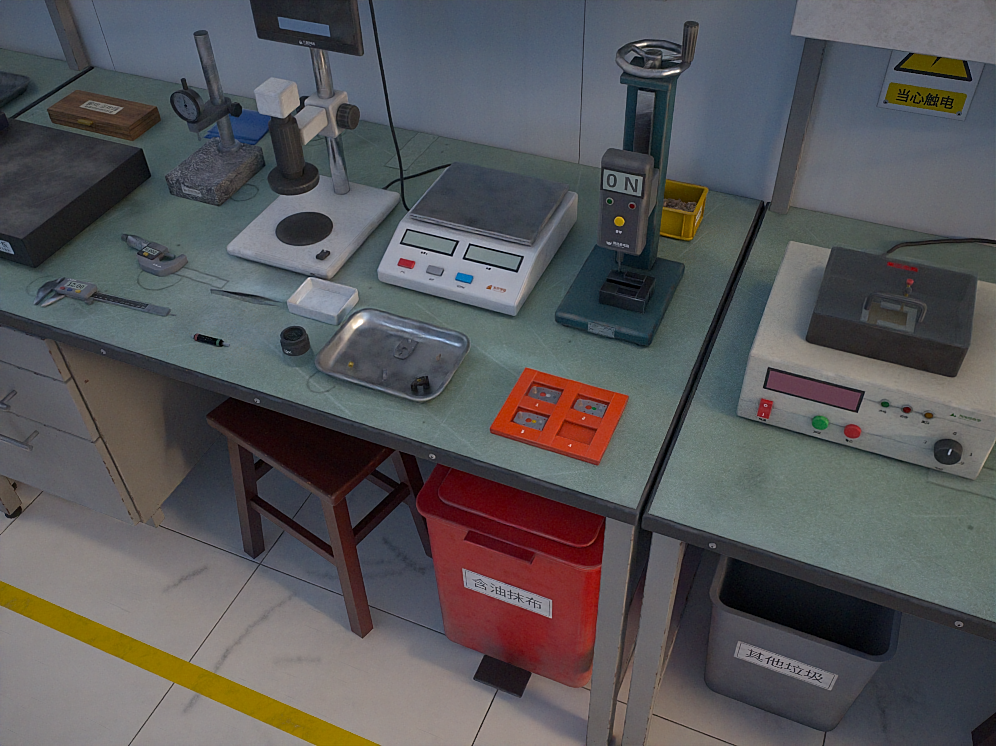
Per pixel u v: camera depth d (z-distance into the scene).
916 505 1.144
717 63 1.513
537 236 1.453
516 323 1.412
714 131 1.593
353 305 1.447
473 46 1.674
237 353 1.382
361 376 1.337
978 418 1.092
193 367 1.363
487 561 1.593
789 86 1.489
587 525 1.516
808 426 1.206
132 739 1.769
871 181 1.538
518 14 1.598
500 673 1.780
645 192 1.249
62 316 1.456
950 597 1.051
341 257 1.501
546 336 1.389
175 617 1.956
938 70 1.378
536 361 1.350
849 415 1.167
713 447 1.222
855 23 1.136
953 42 1.106
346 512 1.711
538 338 1.386
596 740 1.674
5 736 1.780
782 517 1.137
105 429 1.724
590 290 1.416
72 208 1.565
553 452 1.224
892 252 1.511
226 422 1.749
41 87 2.020
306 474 1.651
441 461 1.246
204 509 2.161
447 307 1.444
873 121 1.472
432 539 1.624
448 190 1.529
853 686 1.582
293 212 1.595
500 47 1.654
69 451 1.778
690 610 1.932
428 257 1.454
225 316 1.444
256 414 1.762
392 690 1.824
